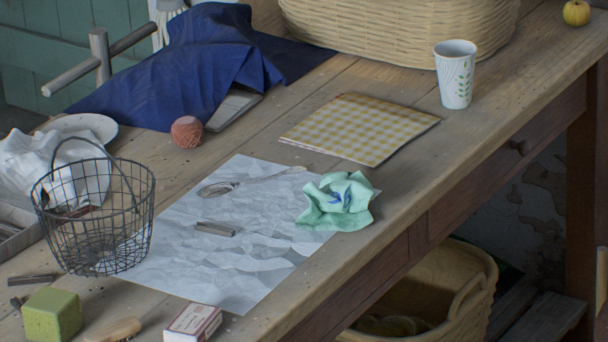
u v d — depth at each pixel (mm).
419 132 3197
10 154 3158
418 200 3012
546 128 3481
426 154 3143
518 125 3262
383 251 3059
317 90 3394
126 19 4825
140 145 3245
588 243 3773
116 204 3067
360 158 3130
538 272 4031
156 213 3031
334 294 2954
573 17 3527
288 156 3171
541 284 4042
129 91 3369
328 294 2834
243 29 3600
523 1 3668
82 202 3073
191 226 2984
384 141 3177
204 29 3489
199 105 3325
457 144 3166
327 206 2951
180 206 3044
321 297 2818
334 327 2979
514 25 3524
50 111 5177
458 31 3362
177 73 3351
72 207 3046
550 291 3889
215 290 2811
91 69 3634
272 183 3090
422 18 3341
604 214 3765
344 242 2909
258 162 3158
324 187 2984
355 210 2965
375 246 2924
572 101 3552
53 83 3557
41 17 5018
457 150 3148
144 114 3312
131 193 2803
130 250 2928
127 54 4884
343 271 2856
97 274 2870
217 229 2950
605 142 3679
